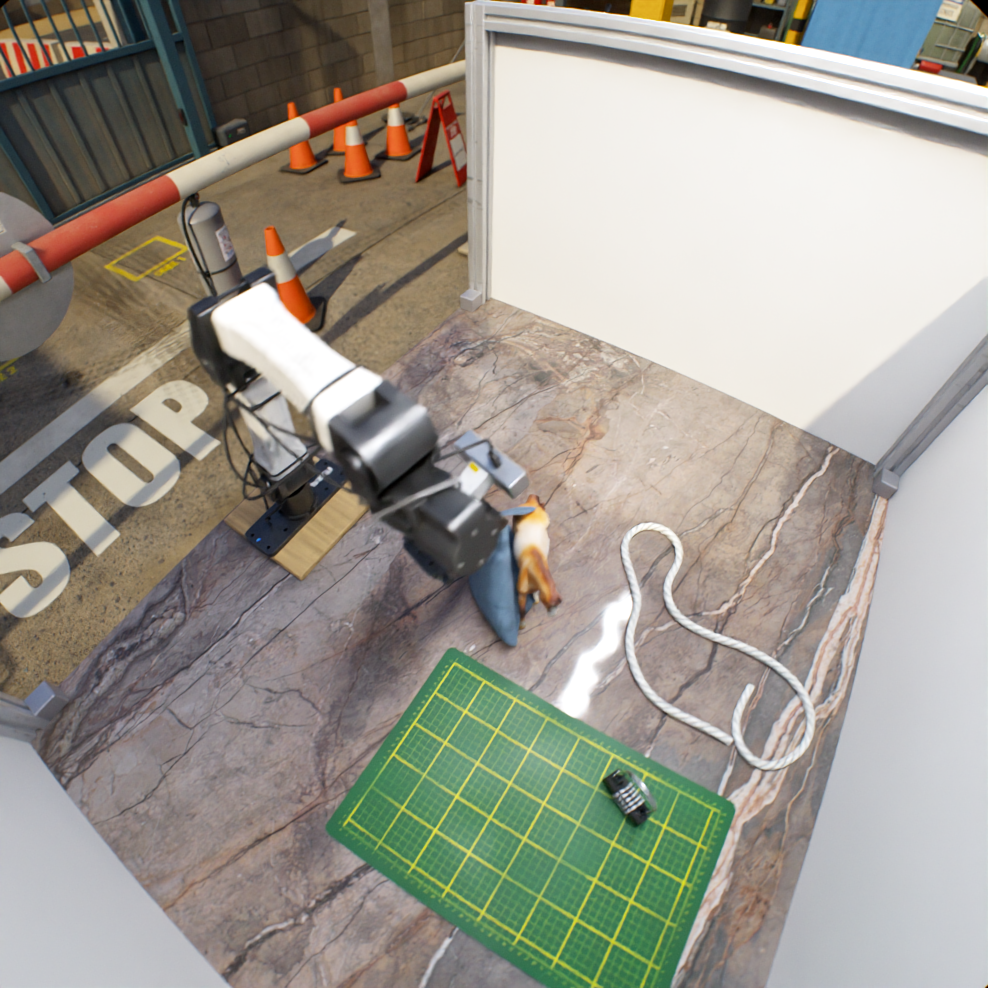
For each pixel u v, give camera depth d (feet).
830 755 2.130
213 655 2.415
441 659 2.426
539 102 2.781
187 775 2.079
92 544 5.791
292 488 2.509
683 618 2.513
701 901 1.811
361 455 1.341
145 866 1.852
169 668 2.365
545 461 3.137
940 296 2.283
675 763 2.146
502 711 2.285
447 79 5.949
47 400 7.339
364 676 2.380
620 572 2.706
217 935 1.727
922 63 15.236
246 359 1.601
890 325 2.532
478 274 3.864
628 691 2.342
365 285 8.910
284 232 10.239
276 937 1.736
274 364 1.469
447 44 18.826
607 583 2.669
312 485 2.933
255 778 2.091
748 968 1.674
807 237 2.497
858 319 2.622
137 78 10.291
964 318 2.278
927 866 1.293
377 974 1.678
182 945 1.654
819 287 2.639
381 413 1.399
